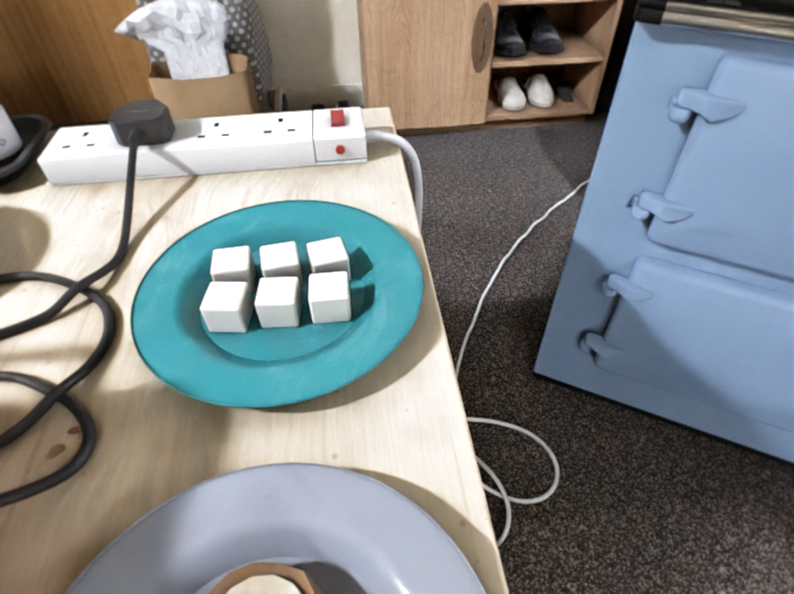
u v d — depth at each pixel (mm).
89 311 362
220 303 326
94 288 379
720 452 1072
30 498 267
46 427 297
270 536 242
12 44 1895
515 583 902
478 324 1332
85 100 2074
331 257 356
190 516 244
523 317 1347
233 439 291
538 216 1655
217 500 249
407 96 1862
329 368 305
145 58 1990
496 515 986
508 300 1391
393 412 302
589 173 1831
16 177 477
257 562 223
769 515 978
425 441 289
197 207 450
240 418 300
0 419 301
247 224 405
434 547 233
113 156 461
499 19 1891
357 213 412
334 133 479
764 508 988
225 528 241
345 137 477
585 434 1106
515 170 1850
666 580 901
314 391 293
